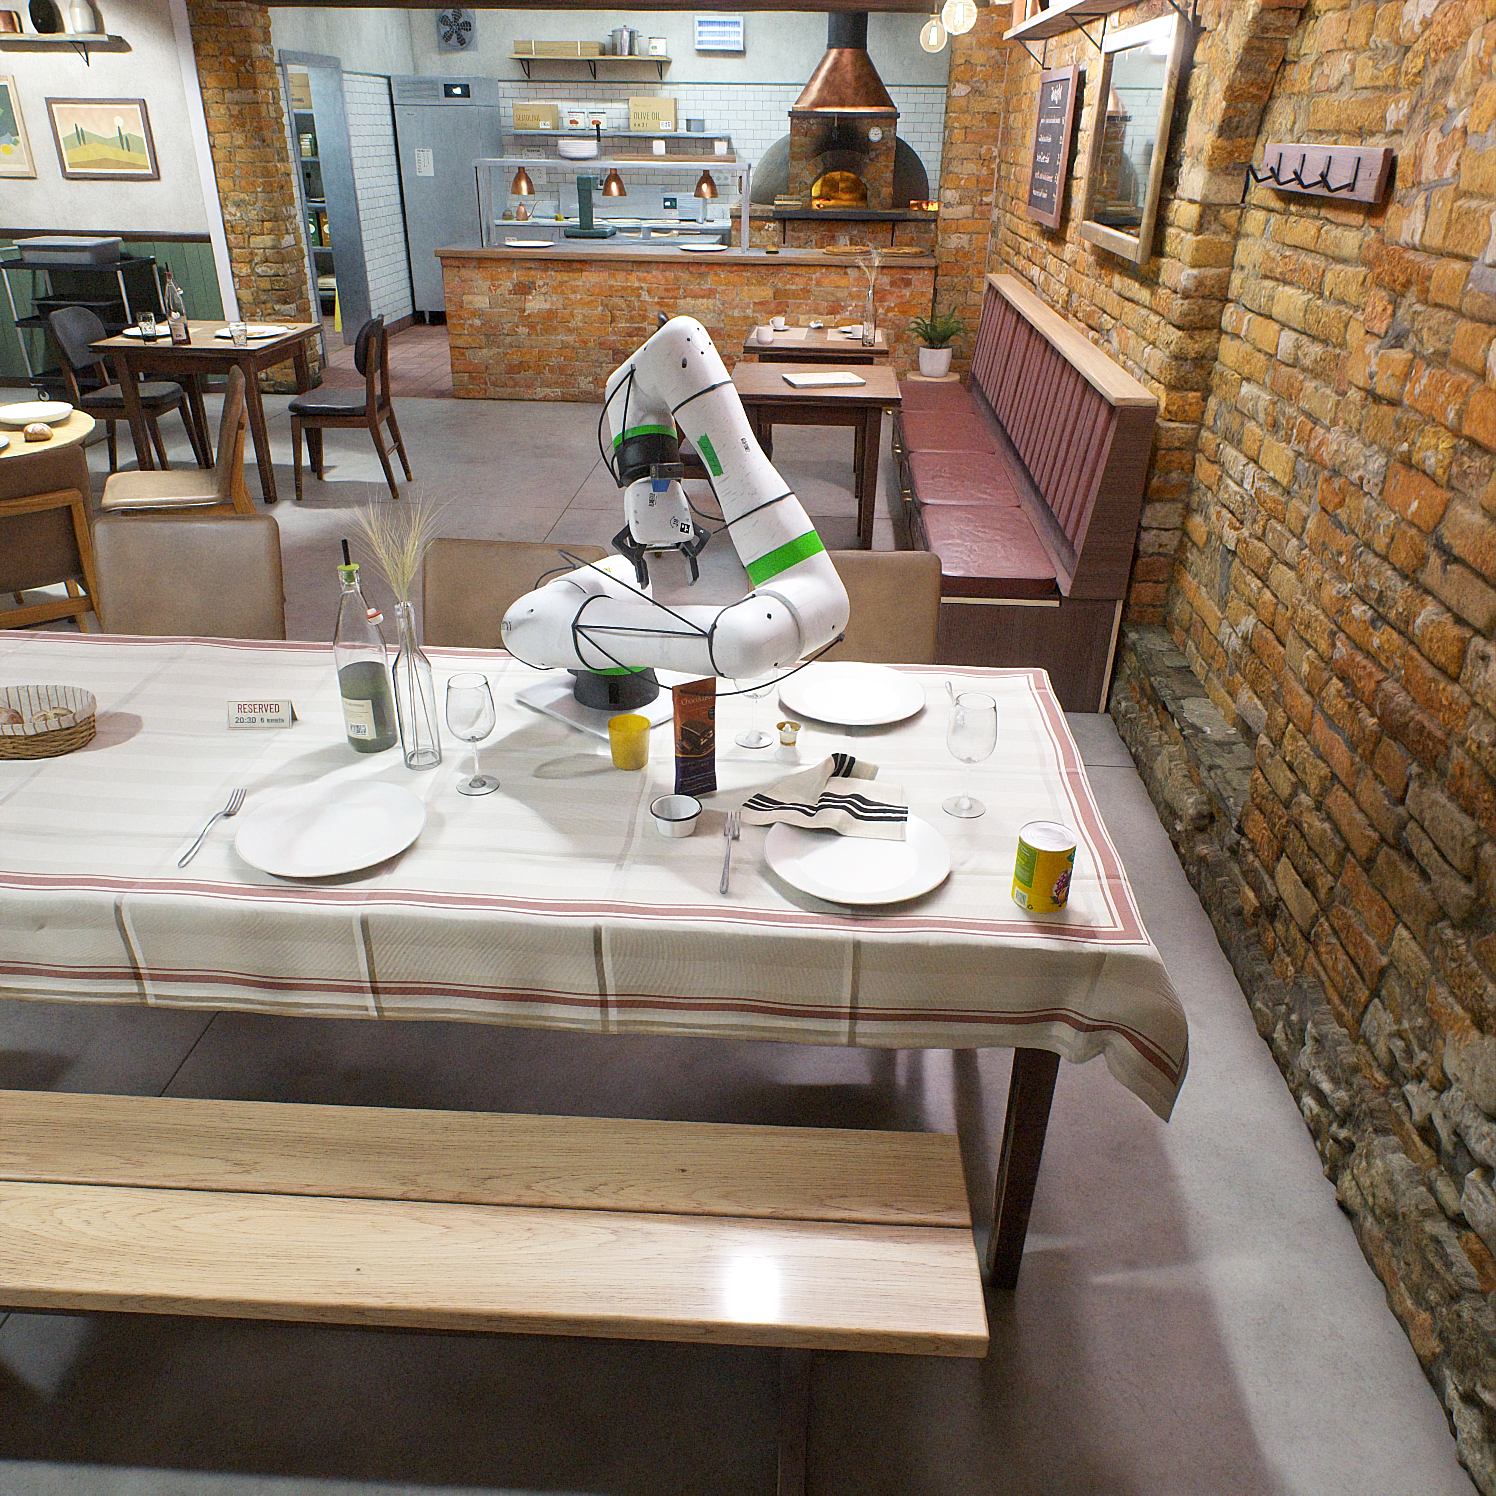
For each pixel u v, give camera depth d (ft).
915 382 21.297
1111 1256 6.640
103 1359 6.014
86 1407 5.789
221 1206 5.044
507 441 23.306
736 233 31.473
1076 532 12.375
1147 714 11.667
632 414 6.154
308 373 20.381
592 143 24.771
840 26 29.421
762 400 15.507
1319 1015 7.443
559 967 5.296
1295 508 9.222
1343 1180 6.963
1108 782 11.454
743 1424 5.755
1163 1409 5.850
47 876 5.448
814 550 5.969
